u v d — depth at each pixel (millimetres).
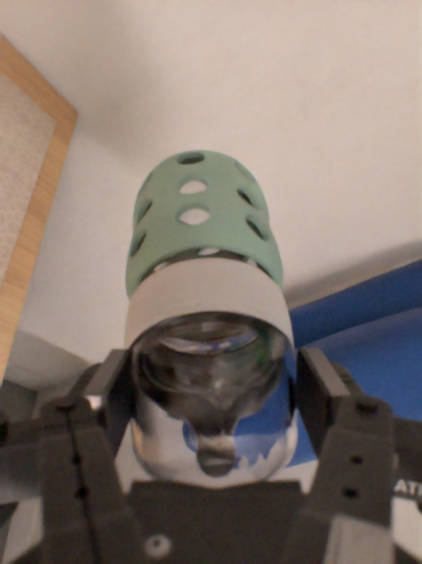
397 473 93
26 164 387
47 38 440
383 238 715
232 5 420
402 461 92
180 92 494
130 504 69
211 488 74
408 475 92
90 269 759
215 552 59
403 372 558
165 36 443
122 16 425
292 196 632
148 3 416
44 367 1079
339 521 54
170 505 68
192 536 62
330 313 753
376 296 722
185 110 513
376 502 60
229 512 67
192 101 504
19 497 94
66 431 88
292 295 847
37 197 388
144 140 546
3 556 950
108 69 469
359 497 61
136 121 523
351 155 575
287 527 63
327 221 678
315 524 53
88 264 748
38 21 426
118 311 875
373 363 574
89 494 64
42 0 410
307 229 692
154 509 67
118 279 786
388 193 633
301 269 778
